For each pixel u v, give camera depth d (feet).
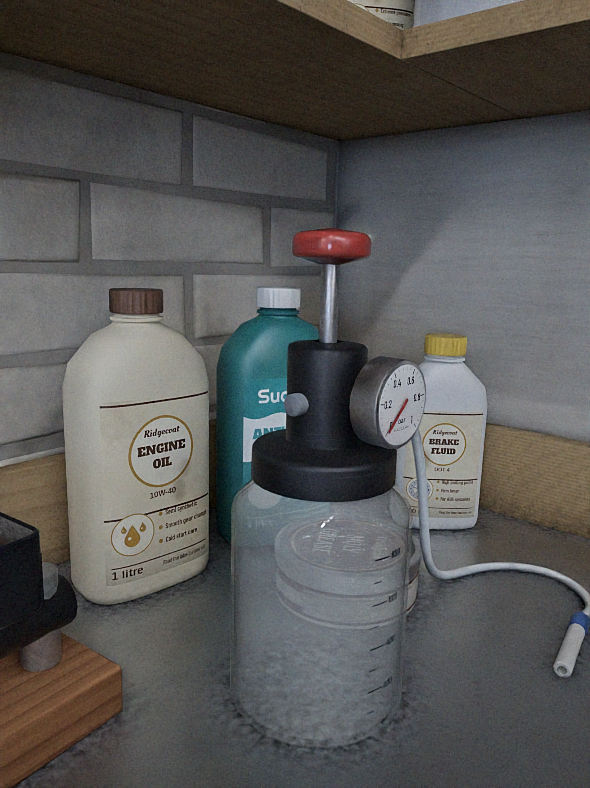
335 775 1.052
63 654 1.192
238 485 1.821
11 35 1.409
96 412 1.433
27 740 1.014
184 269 2.067
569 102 1.844
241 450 1.798
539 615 1.554
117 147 1.810
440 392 1.940
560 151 2.002
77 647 1.214
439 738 1.141
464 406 1.946
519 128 2.075
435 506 2.010
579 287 2.020
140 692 1.239
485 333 2.247
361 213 2.519
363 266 2.547
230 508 1.849
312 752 1.100
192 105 1.993
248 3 1.196
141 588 1.565
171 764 1.066
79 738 1.103
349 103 1.928
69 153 1.704
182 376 1.548
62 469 1.707
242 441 1.792
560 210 2.026
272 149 2.276
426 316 2.392
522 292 2.141
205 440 1.642
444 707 1.221
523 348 2.165
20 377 1.696
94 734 1.128
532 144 2.055
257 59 1.529
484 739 1.142
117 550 1.509
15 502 1.620
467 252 2.250
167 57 1.533
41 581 1.063
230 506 1.848
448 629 1.483
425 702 1.234
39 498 1.669
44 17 1.296
